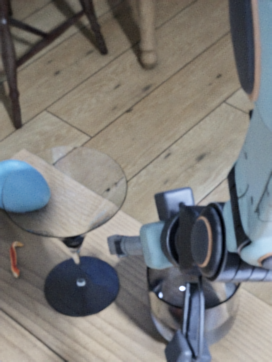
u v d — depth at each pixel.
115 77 2.258
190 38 2.358
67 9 2.498
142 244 0.563
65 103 2.196
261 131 0.295
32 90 2.242
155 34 2.382
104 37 2.388
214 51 2.309
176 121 2.119
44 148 2.081
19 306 0.798
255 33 0.177
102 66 2.295
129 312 0.785
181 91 2.199
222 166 1.997
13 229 0.867
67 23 2.144
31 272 0.826
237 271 0.437
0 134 2.128
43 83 2.260
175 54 2.311
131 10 2.473
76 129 2.122
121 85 2.233
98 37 2.272
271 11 0.169
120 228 0.859
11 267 0.830
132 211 1.915
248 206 0.373
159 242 0.545
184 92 2.196
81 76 2.270
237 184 0.390
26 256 0.841
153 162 2.021
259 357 0.743
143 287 0.805
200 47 2.326
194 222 0.478
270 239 0.377
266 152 0.287
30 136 2.115
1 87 2.260
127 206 1.927
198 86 2.209
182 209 0.500
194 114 2.133
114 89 2.223
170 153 2.039
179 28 2.395
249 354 0.745
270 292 1.733
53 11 2.496
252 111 0.353
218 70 2.250
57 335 0.773
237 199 0.398
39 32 2.127
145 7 2.094
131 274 0.816
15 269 0.828
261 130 0.294
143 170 2.004
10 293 0.810
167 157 2.030
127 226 0.860
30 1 2.541
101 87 2.232
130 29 2.407
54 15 2.481
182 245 0.499
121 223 0.863
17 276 0.824
